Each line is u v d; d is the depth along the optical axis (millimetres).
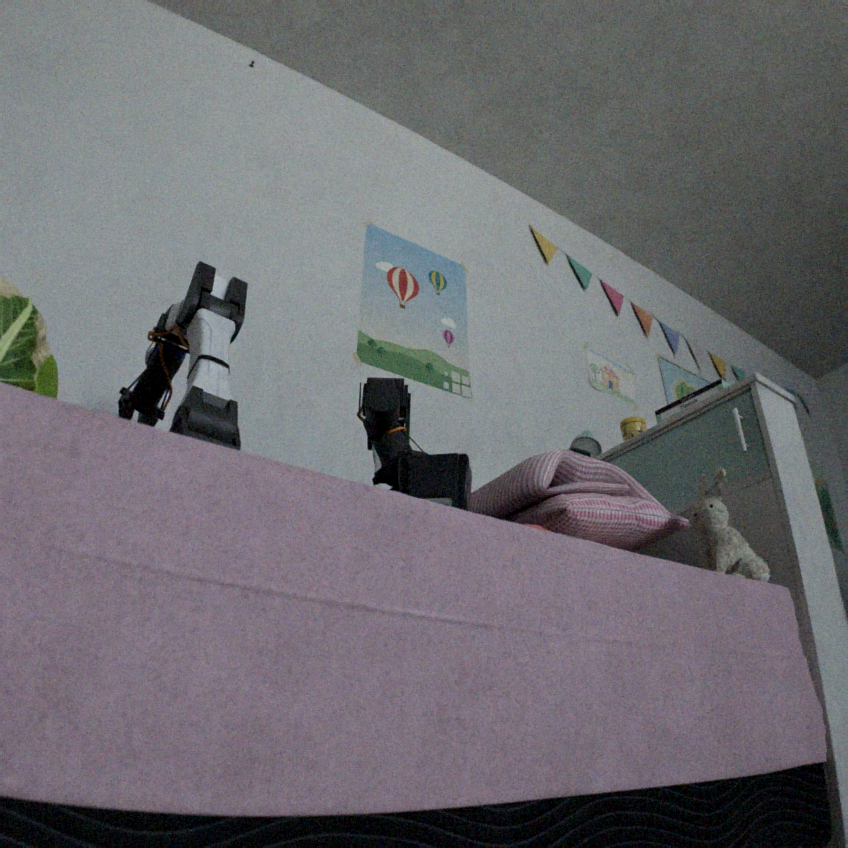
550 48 2291
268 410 1711
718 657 806
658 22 2166
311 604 525
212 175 1928
